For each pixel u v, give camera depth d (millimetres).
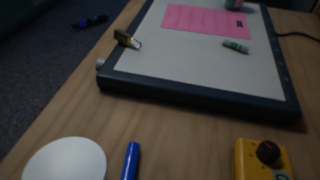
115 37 455
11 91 1419
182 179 297
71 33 1967
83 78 426
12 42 1805
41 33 1933
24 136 327
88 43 1873
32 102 1366
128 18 616
